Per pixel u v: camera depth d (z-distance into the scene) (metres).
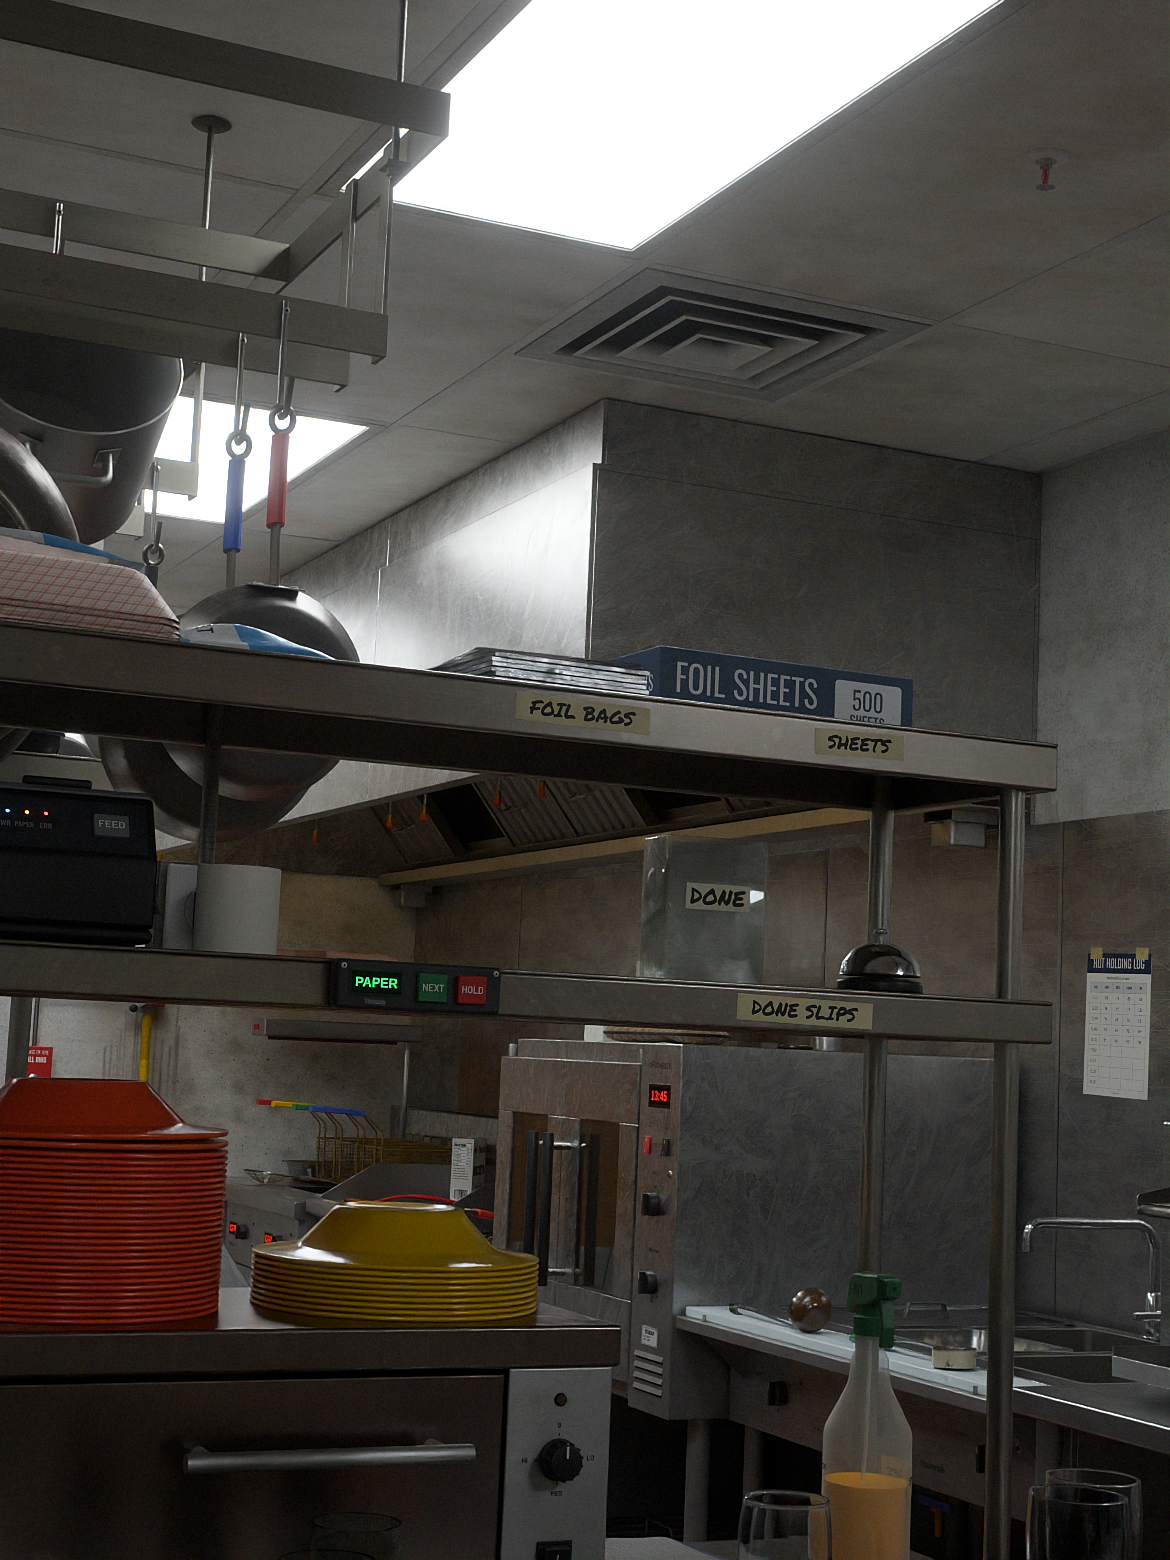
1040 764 2.262
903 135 3.346
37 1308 1.845
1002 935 2.256
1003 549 5.133
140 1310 1.880
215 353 2.681
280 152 3.514
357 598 6.016
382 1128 8.441
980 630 5.087
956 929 5.338
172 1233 1.900
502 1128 5.557
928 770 2.206
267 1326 1.891
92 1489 1.809
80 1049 8.002
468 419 4.960
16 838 1.919
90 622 1.885
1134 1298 4.648
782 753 2.140
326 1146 7.680
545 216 3.738
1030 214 3.632
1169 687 4.726
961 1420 3.970
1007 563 5.134
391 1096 8.467
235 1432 1.861
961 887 5.335
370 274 4.053
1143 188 3.507
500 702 2.023
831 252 3.841
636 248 3.856
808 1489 5.709
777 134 3.366
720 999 2.089
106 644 1.879
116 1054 8.053
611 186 3.596
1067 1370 4.141
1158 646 4.770
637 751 2.399
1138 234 3.694
